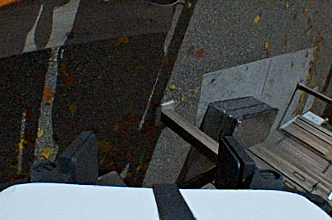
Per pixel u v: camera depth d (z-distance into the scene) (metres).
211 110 2.341
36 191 0.065
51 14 0.461
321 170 3.065
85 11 0.502
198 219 0.055
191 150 2.546
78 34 0.516
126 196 0.066
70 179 0.102
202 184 2.780
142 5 0.578
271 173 0.101
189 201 0.065
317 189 2.768
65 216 0.053
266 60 2.683
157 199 0.065
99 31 0.543
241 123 2.189
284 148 3.440
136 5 0.569
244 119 2.191
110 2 0.526
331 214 0.080
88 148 0.124
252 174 0.105
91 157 0.130
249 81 2.647
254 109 2.465
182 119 1.879
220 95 2.417
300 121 4.111
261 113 2.381
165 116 1.924
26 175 1.480
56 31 0.483
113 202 0.062
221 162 0.135
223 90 2.411
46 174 0.090
